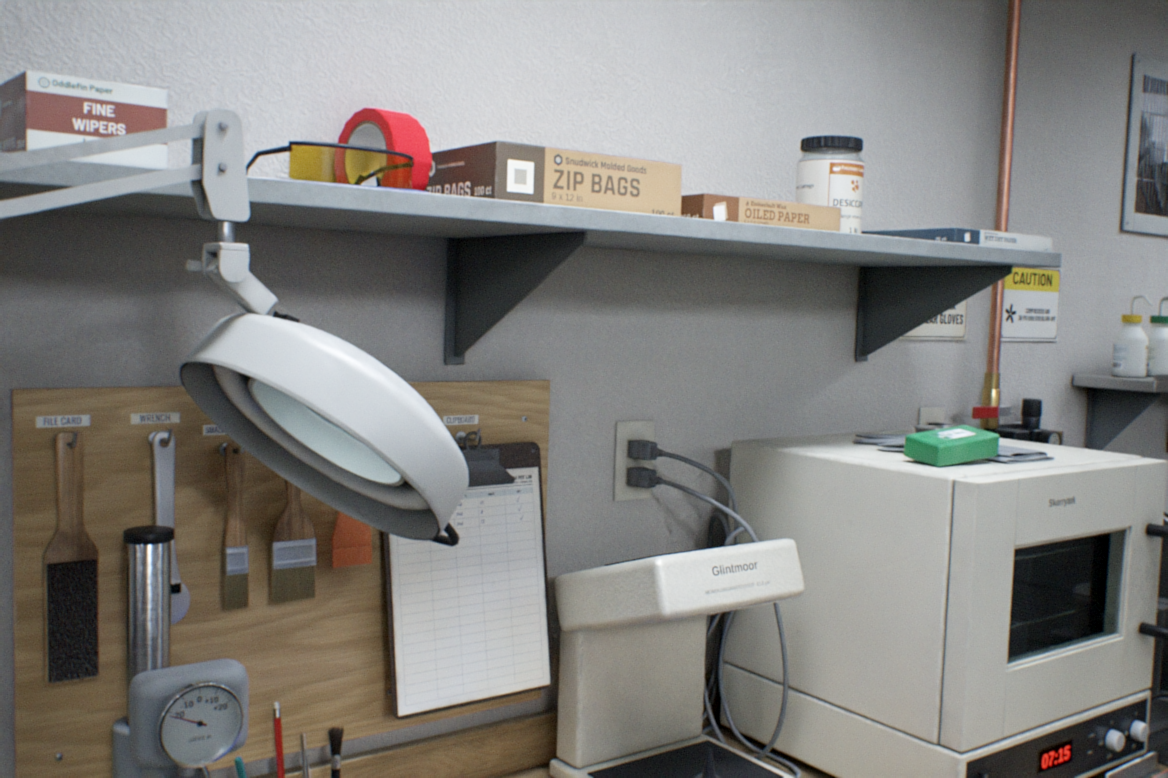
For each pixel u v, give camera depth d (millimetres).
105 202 1013
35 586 1138
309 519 1268
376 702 1377
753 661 1624
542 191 1233
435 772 1450
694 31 1630
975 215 2061
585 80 1524
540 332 1514
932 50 1950
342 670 1347
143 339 1211
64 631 1117
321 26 1299
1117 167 2332
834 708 1505
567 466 1559
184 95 1215
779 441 1657
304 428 932
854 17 1827
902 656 1413
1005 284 2128
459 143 1418
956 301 1745
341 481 949
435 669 1364
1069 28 2189
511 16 1448
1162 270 2475
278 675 1299
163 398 1197
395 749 1414
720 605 1353
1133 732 1580
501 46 1443
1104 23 2260
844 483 1482
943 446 1421
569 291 1537
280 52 1274
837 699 1500
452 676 1377
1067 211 2237
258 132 1266
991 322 2061
